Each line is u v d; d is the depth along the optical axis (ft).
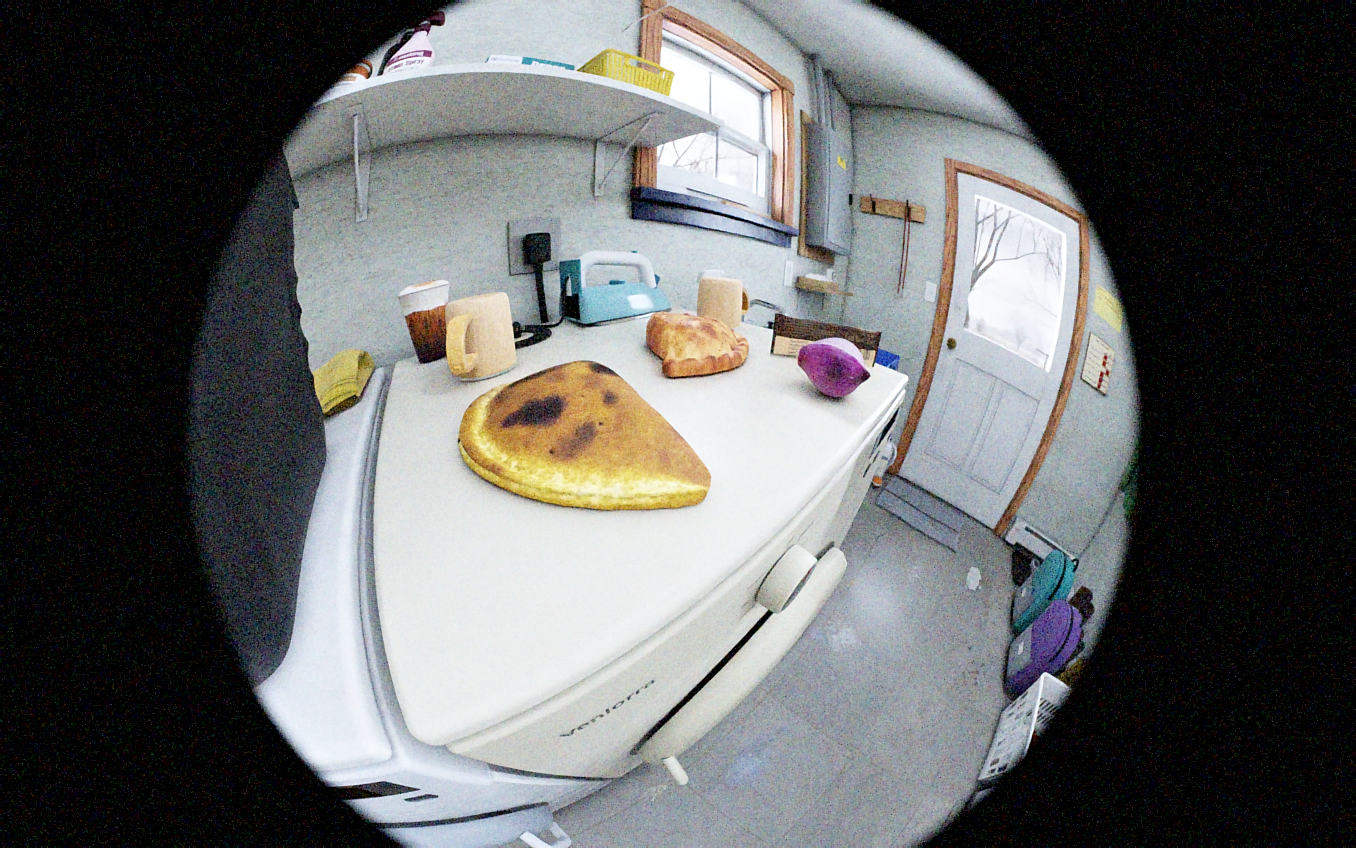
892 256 4.515
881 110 2.902
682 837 1.236
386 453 0.682
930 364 4.667
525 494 0.569
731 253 3.165
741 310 2.049
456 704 0.243
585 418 0.652
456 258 1.591
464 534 0.490
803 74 2.354
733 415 0.908
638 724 0.739
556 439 0.621
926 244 3.855
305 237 0.753
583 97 1.033
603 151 1.805
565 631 0.364
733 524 0.548
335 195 0.773
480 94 0.746
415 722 0.200
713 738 2.215
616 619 0.387
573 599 0.409
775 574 0.667
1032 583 2.275
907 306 4.690
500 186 1.526
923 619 3.021
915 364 4.961
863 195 4.349
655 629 0.412
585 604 0.404
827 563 1.269
